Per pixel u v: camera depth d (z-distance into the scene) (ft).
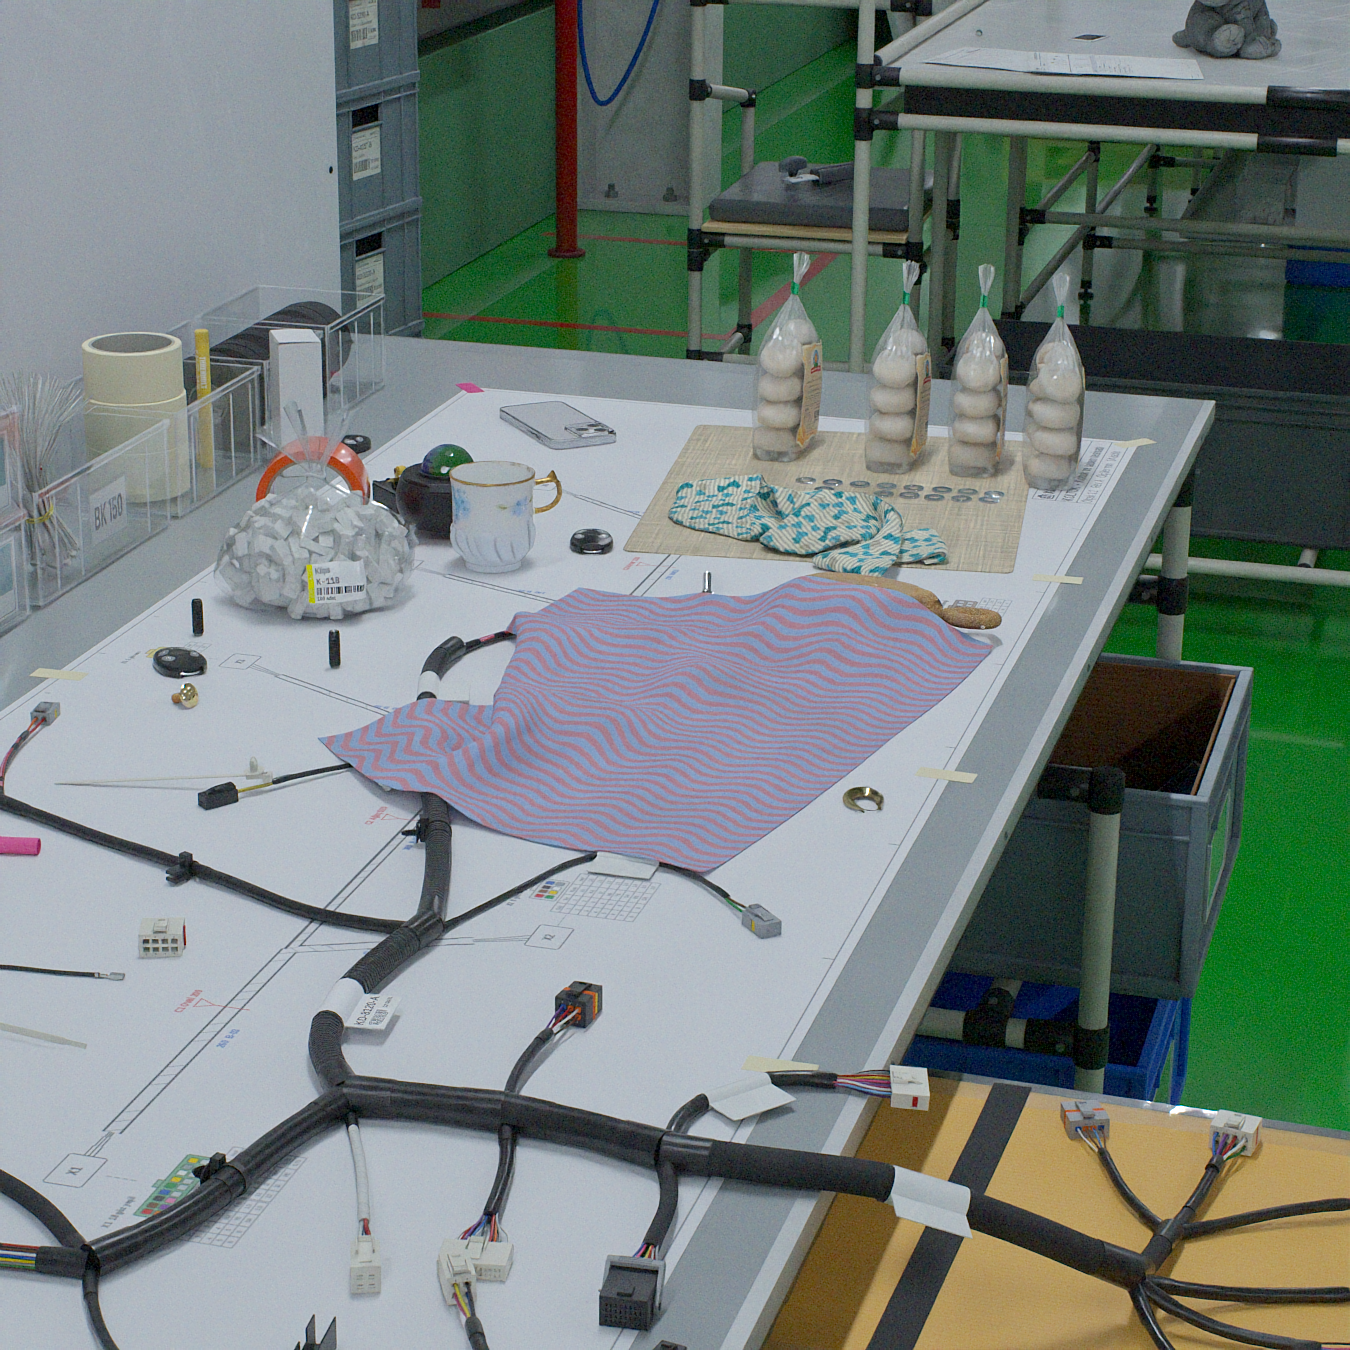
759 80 36.429
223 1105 5.879
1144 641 17.750
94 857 7.005
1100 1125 6.447
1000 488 9.894
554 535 9.383
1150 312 25.721
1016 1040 9.723
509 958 6.514
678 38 29.354
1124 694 10.858
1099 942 9.536
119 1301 5.210
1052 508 9.703
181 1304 5.203
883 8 19.560
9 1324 5.138
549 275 26.872
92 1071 6.007
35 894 6.807
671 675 8.055
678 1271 5.322
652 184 29.896
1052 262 24.297
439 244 26.525
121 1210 5.499
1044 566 9.132
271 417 10.340
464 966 6.475
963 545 9.307
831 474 10.031
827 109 35.377
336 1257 5.352
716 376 11.273
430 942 6.553
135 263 10.328
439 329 24.917
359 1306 5.201
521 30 28.015
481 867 6.971
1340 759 15.999
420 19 25.176
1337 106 16.455
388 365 11.386
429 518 9.231
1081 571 9.097
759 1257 5.369
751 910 6.656
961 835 7.179
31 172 9.560
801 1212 5.516
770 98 36.086
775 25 36.891
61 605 8.715
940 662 8.294
